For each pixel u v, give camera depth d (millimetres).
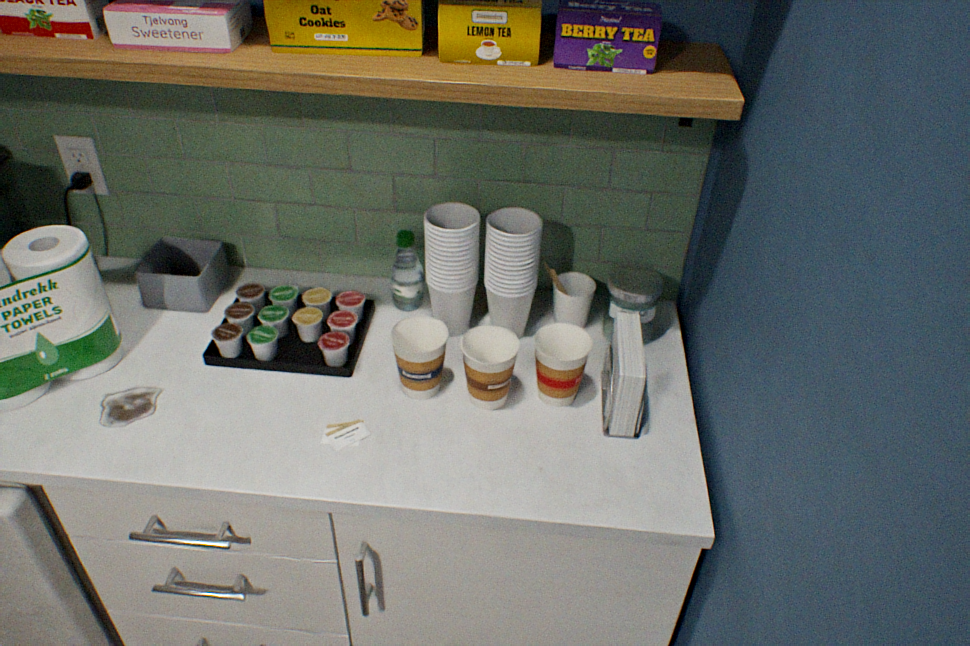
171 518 1155
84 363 1205
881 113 669
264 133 1305
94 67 1034
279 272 1477
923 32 605
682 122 1216
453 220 1266
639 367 1097
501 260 1215
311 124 1286
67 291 1129
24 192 1427
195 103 1283
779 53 981
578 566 1133
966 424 503
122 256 1499
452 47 1037
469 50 1038
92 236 1476
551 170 1297
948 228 545
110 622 1392
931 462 542
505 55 1040
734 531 1010
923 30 605
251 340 1244
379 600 1242
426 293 1437
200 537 1179
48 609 1248
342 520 1118
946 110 560
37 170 1394
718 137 1244
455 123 1261
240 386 1226
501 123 1253
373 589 1224
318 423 1168
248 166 1348
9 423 1150
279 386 1229
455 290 1257
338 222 1403
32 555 1155
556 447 1143
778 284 911
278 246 1449
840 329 719
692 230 1355
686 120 1214
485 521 1052
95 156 1359
